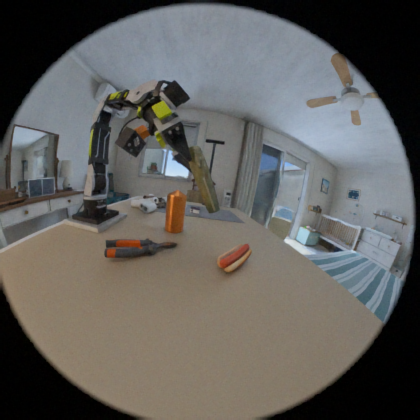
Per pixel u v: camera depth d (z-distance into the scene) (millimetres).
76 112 745
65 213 1040
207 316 145
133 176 2164
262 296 189
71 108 644
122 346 74
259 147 2025
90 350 51
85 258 187
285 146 2142
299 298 174
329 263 615
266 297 186
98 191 371
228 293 195
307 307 147
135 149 237
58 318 59
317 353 59
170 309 147
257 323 133
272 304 168
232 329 125
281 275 253
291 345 86
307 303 157
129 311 124
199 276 232
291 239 2801
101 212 357
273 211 2568
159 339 98
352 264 567
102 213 363
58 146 710
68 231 249
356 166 1563
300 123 1430
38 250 129
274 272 265
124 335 88
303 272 262
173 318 133
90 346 55
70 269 143
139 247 252
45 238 174
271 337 106
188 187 2301
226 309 160
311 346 73
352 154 1304
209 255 317
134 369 54
